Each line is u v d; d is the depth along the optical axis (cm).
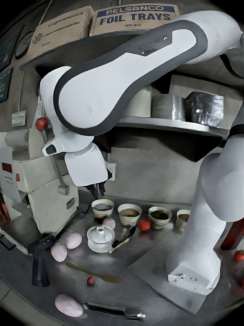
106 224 49.7
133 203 65.7
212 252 24.7
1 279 47.9
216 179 16.4
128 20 23.9
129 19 23.7
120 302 20.8
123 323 14.0
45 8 41.5
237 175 13.2
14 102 71.3
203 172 24.3
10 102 72.5
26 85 65.4
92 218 60.0
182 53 10.2
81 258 35.9
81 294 22.1
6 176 31.5
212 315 9.8
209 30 8.7
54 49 30.2
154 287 24.6
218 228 21.2
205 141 43.5
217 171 17.3
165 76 48.2
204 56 12.2
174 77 47.3
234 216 13.0
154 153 58.6
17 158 30.5
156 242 45.4
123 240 43.3
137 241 46.4
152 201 64.6
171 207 61.5
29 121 71.1
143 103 35.4
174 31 8.6
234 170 13.9
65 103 12.4
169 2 29.5
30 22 48.6
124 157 62.3
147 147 58.7
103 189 39.0
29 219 44.8
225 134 26.3
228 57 14.9
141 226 50.8
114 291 24.5
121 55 10.5
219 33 8.5
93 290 24.2
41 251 26.3
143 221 52.6
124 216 53.6
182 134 53.4
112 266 34.0
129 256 38.7
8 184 32.2
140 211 59.2
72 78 11.3
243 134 15.6
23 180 29.1
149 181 62.4
